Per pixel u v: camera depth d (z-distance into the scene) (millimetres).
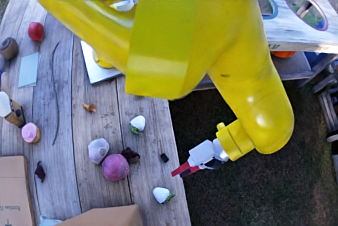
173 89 153
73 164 553
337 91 1532
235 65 199
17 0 765
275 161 1364
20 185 491
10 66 638
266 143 284
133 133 599
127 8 693
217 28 141
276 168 1353
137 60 134
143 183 555
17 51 662
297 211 1244
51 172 537
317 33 890
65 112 601
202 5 133
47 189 518
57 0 125
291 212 1236
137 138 595
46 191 516
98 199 528
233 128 428
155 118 619
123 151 563
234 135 420
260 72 218
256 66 206
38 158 546
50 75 638
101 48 144
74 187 532
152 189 551
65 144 570
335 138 1345
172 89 153
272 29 842
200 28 136
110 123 603
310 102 1560
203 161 426
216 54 156
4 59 646
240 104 257
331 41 890
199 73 155
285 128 268
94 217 362
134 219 349
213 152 414
